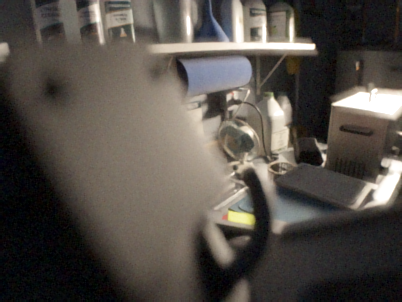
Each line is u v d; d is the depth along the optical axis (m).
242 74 0.782
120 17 0.538
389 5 1.412
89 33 0.462
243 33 0.882
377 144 0.657
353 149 0.717
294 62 1.166
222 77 0.726
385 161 0.734
